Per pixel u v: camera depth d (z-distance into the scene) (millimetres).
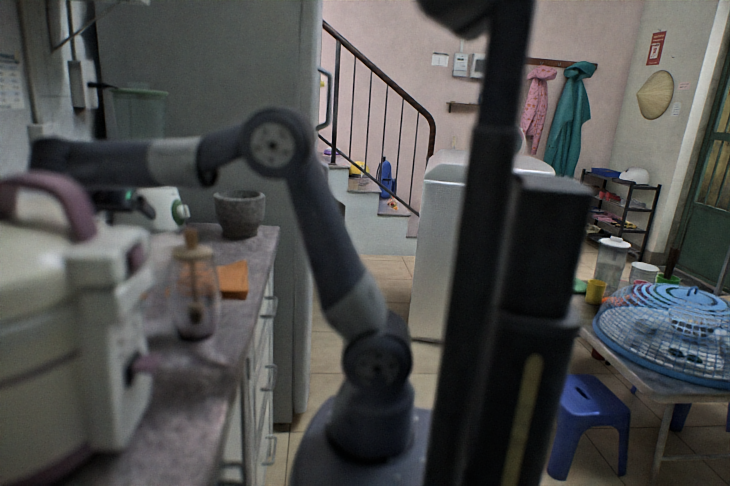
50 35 1123
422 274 2373
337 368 2212
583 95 4315
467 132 4458
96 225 461
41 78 1101
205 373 681
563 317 633
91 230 450
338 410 762
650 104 3982
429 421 858
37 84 1064
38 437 415
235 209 1251
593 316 1864
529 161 2509
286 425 1808
